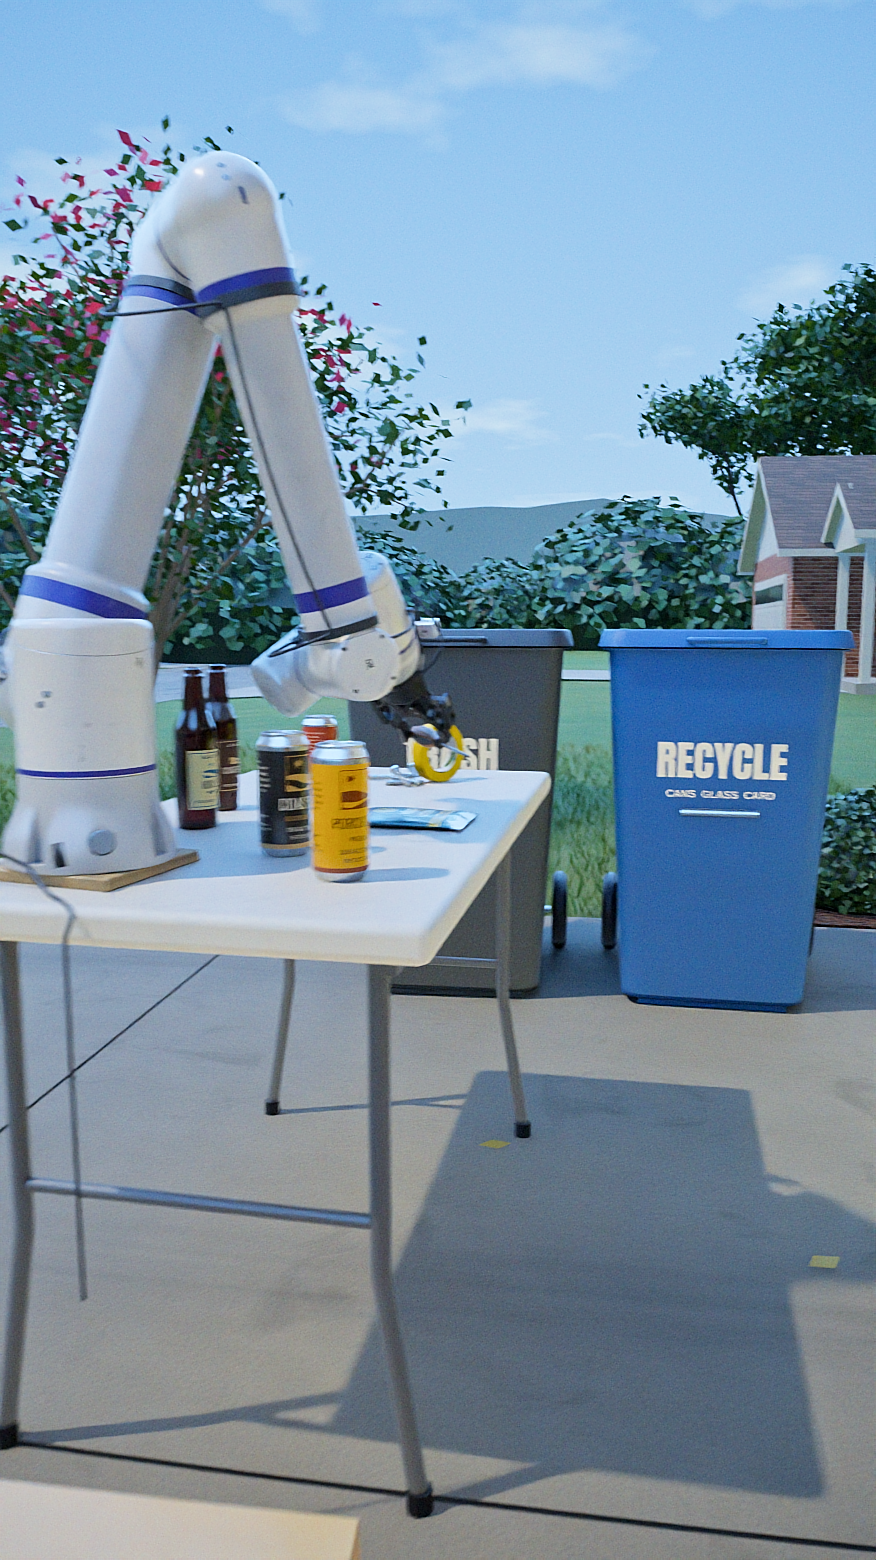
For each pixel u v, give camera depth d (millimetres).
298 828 1394
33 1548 882
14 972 1290
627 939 3031
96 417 1401
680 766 2901
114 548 1398
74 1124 1144
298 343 1362
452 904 1201
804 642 2761
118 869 1241
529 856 3011
